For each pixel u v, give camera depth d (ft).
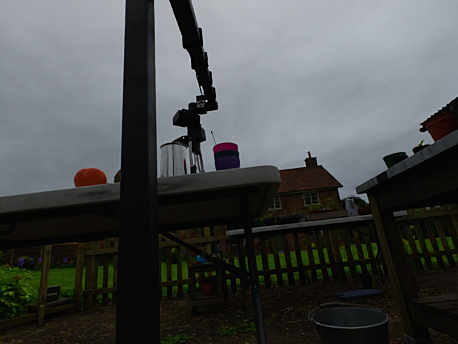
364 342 2.781
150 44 1.280
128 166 1.041
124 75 1.183
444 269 10.941
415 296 3.618
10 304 10.470
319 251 11.261
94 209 2.132
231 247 11.408
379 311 3.286
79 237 4.271
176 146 2.396
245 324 6.083
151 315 0.894
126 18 1.287
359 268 13.902
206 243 11.487
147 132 1.090
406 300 3.609
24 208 2.048
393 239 3.862
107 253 11.465
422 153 2.762
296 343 4.649
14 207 2.056
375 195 4.076
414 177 3.149
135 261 0.925
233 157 2.481
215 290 8.996
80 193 2.059
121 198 1.004
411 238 11.329
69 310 11.028
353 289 8.877
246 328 5.768
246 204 2.612
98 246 11.569
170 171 2.292
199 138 3.199
